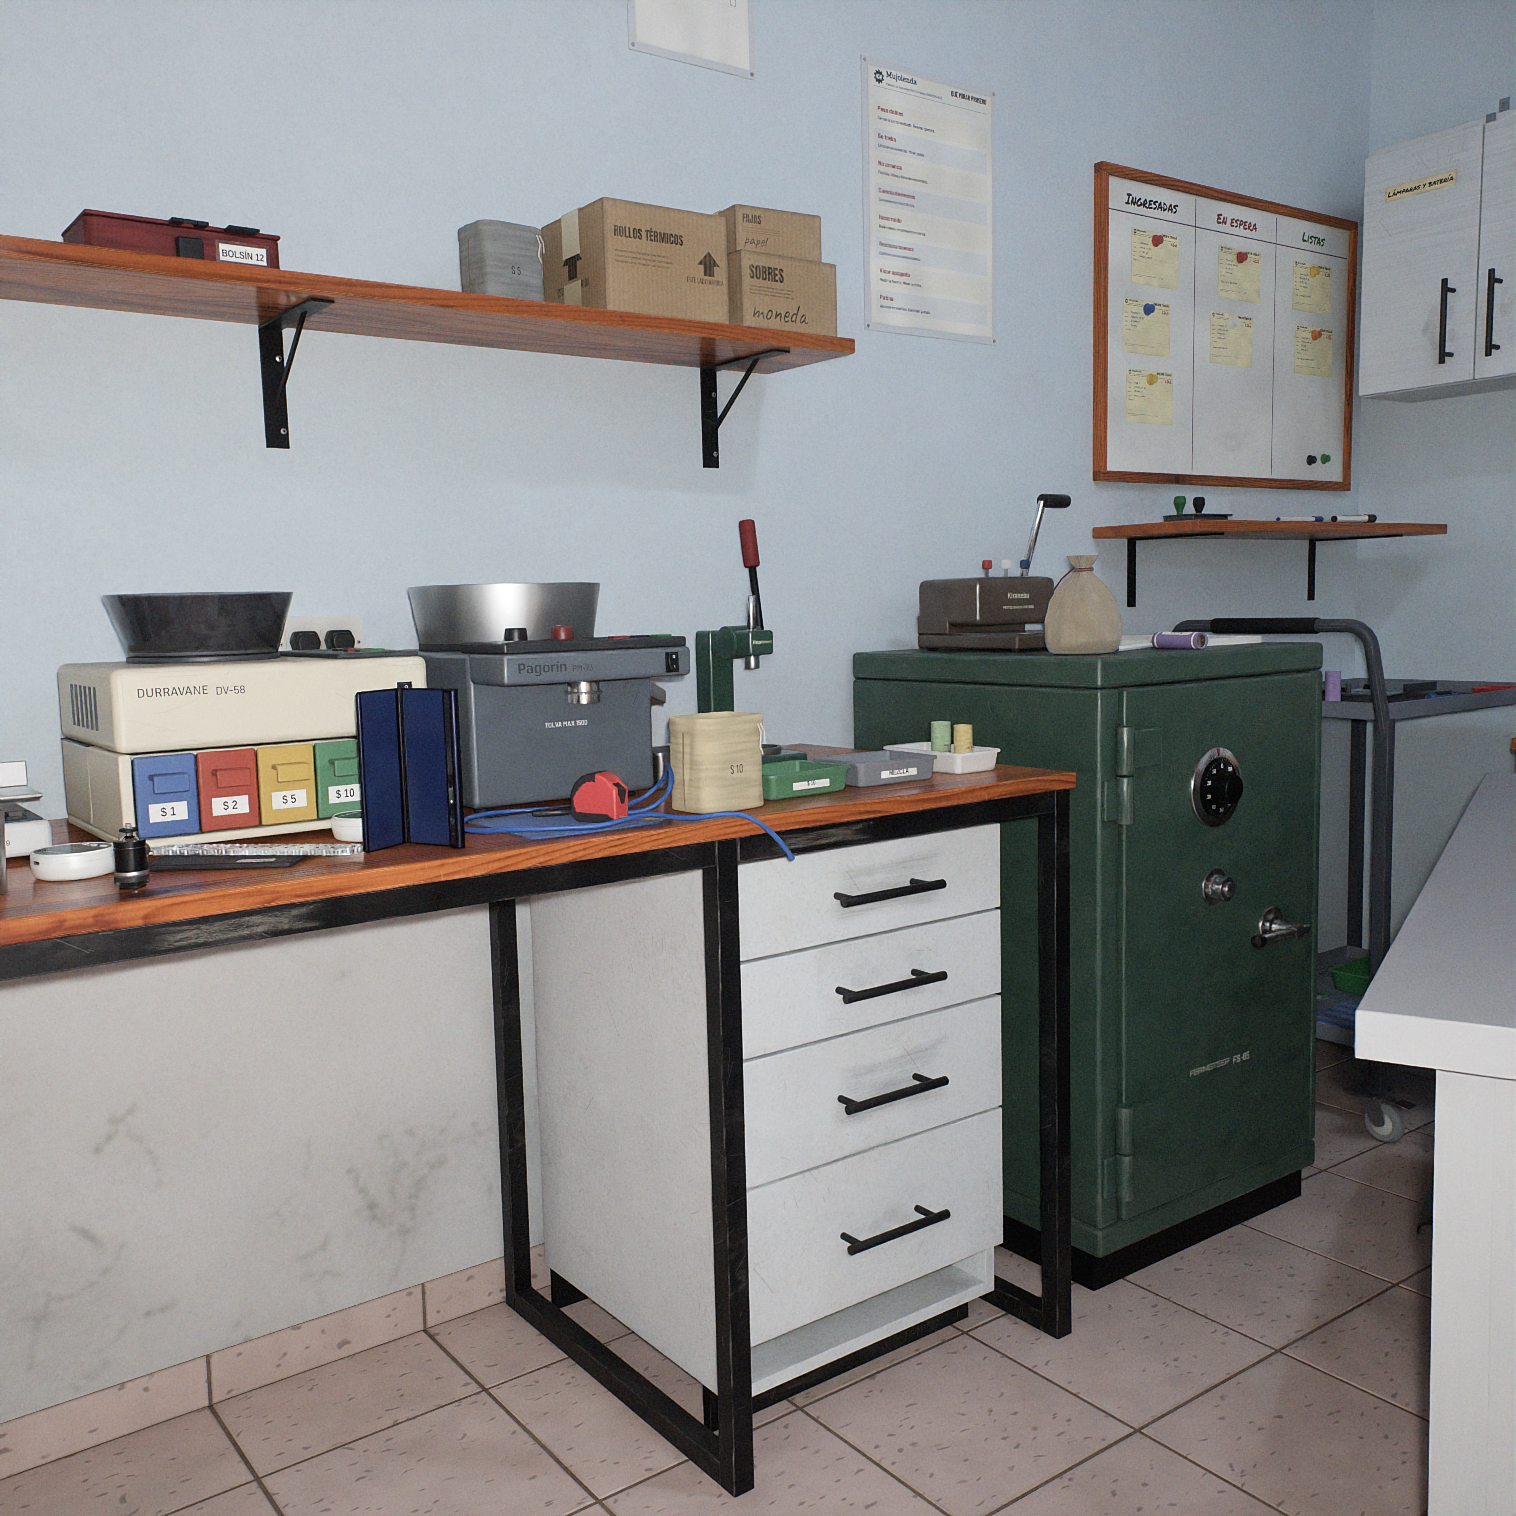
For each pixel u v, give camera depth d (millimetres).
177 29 1734
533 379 2049
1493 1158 972
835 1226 1787
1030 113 2608
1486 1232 979
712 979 1596
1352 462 3320
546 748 1683
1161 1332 1997
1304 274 3129
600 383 2115
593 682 1641
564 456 2088
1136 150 2789
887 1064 1821
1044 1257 1988
